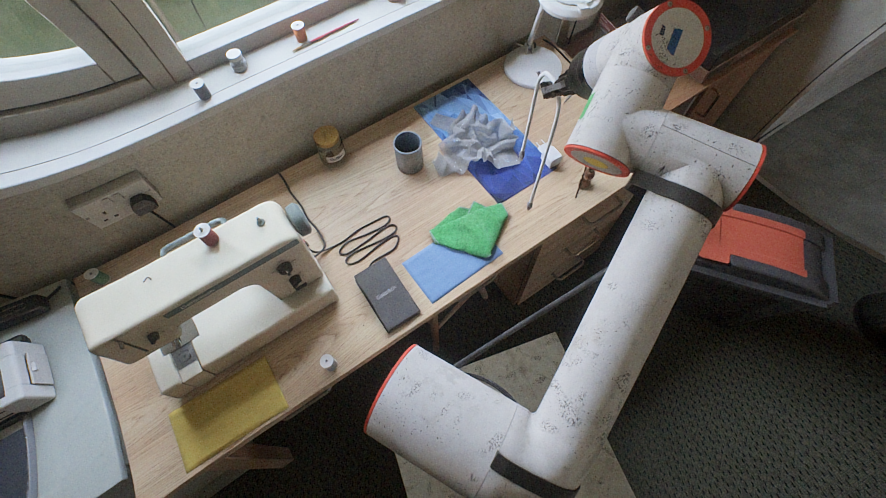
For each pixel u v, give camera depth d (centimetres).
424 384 50.3
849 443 161.0
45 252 109.3
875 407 166.2
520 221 117.5
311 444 161.0
